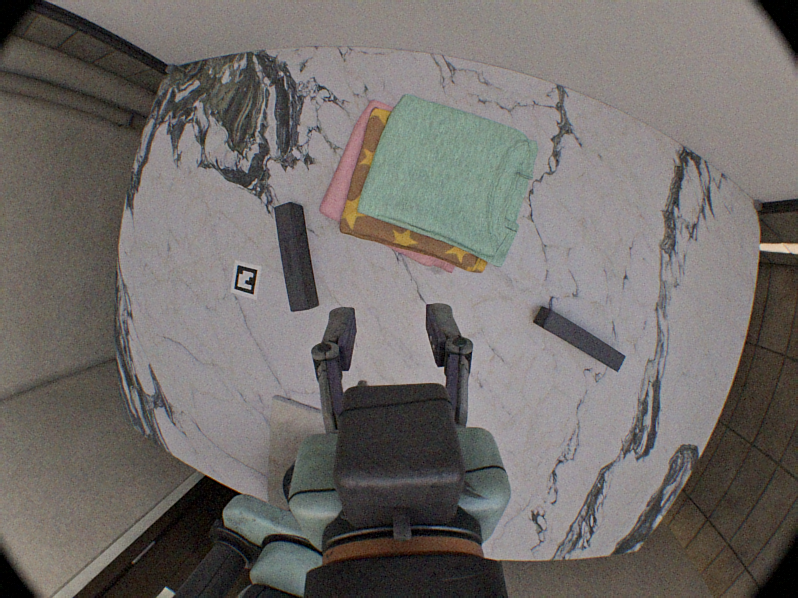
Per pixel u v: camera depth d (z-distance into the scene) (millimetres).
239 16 317
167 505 592
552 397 440
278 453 496
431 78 409
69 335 818
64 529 279
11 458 290
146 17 252
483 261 424
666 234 385
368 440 54
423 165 403
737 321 371
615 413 428
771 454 410
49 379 699
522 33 292
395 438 54
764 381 589
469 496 62
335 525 58
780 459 347
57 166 584
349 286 460
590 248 409
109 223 949
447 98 410
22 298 547
